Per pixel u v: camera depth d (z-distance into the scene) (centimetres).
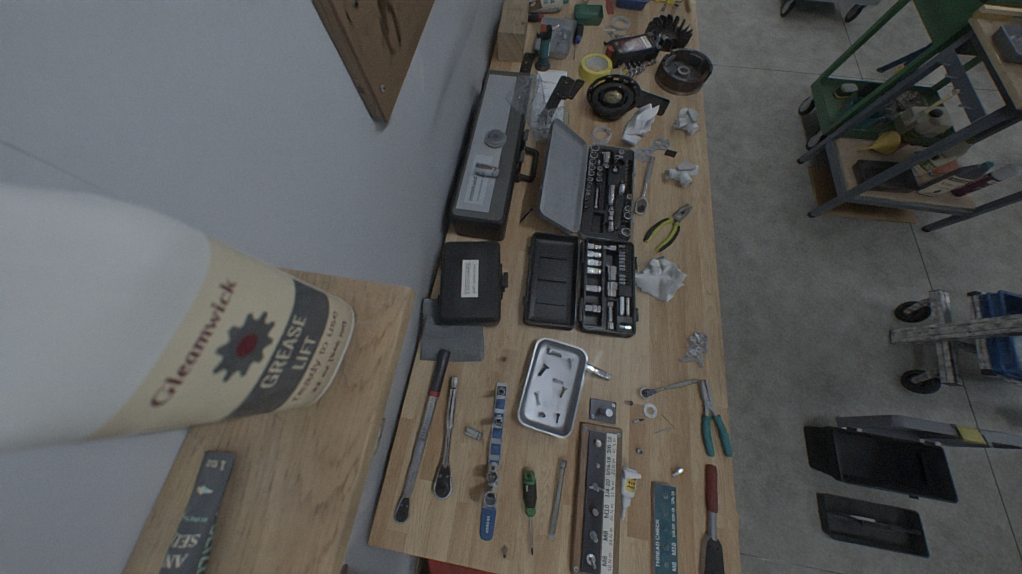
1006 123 150.5
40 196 8.7
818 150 182.0
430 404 62.7
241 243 24.1
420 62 51.6
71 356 8.9
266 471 21.0
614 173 83.4
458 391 65.9
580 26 102.4
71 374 8.9
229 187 22.4
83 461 16.8
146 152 17.4
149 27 16.7
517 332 70.0
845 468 136.2
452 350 68.1
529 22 107.6
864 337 156.0
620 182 81.7
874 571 124.0
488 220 69.0
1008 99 109.4
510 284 74.1
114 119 15.9
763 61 225.9
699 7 248.6
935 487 124.3
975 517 129.5
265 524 20.0
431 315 69.2
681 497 58.5
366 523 59.7
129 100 16.3
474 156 75.0
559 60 100.7
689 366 66.8
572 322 68.0
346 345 23.3
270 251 26.9
